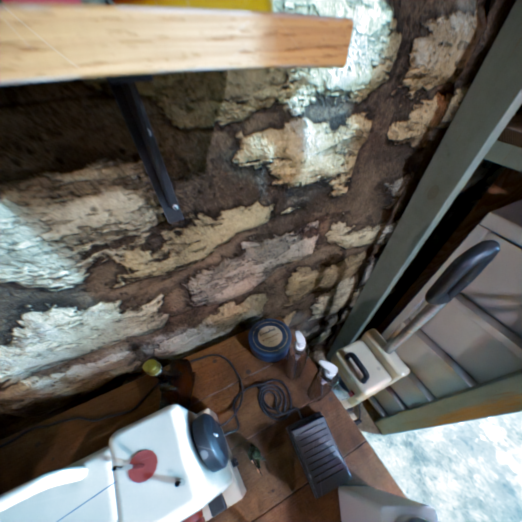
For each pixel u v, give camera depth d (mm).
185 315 529
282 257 522
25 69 75
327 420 477
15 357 363
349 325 996
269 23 97
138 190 272
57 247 272
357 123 357
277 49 105
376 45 274
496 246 302
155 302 441
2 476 403
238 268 481
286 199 422
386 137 419
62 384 482
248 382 527
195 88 228
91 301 368
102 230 285
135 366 570
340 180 435
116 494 196
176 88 221
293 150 333
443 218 784
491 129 345
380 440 1105
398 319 777
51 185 234
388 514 240
